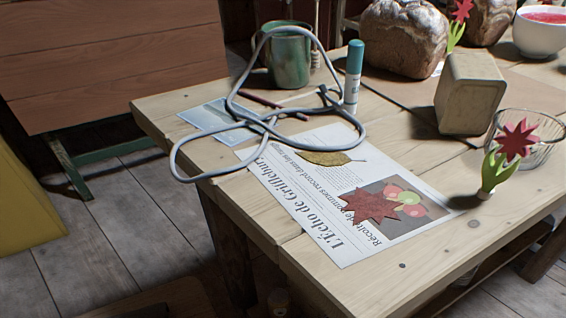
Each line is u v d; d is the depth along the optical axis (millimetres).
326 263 373
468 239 401
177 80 1510
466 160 505
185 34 1424
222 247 816
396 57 653
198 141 523
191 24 1416
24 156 1895
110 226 1573
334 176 474
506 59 749
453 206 437
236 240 824
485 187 436
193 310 732
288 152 509
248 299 1015
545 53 728
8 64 1182
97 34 1266
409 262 376
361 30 654
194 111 579
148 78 1441
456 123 529
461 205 440
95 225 1575
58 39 1215
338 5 1822
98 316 717
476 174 484
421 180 472
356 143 518
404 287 354
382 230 407
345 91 561
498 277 1433
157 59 1419
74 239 1515
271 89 642
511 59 749
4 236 1389
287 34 639
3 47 1152
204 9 1412
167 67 1457
